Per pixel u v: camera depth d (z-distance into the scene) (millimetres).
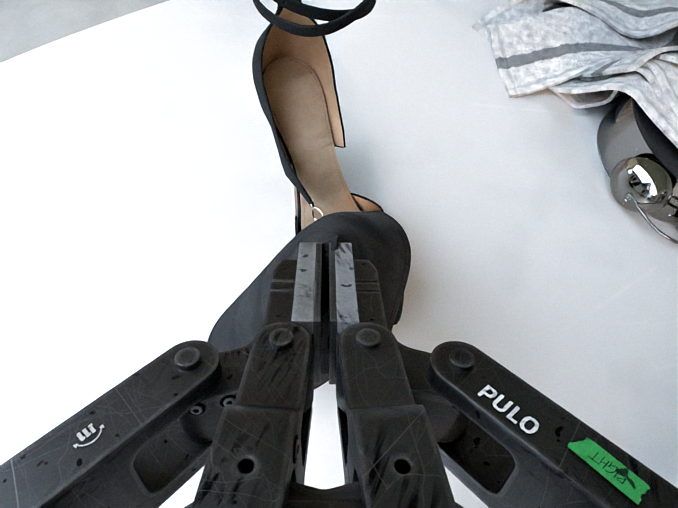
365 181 366
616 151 371
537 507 65
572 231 366
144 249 330
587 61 399
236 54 404
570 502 58
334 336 92
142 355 302
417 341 321
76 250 325
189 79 390
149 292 318
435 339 323
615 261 359
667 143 341
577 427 65
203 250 333
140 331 308
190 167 357
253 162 364
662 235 337
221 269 329
